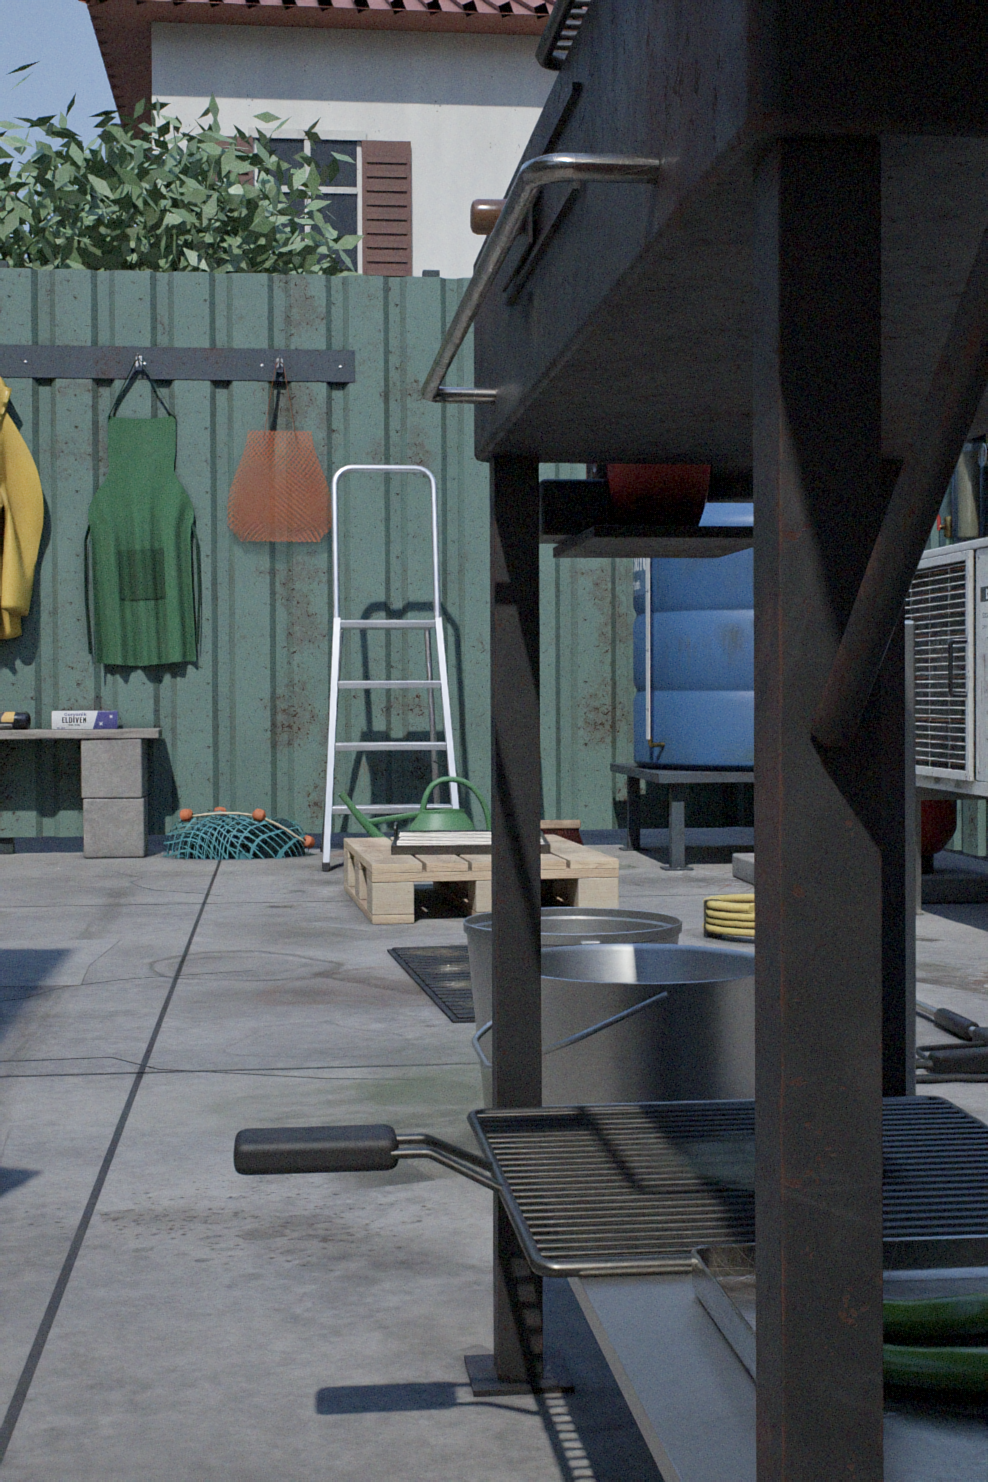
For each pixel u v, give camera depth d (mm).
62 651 6442
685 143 724
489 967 2322
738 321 949
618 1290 1063
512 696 1493
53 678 6459
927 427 524
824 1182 642
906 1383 894
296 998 3393
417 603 6576
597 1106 1491
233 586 6508
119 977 3654
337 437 6556
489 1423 1423
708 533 1558
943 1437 846
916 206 725
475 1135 1407
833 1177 642
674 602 5902
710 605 5824
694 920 4511
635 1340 981
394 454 6579
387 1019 3172
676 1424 869
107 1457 1364
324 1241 1894
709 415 1274
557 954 2167
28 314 6413
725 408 1242
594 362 1065
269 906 4848
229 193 10422
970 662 4137
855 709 617
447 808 5594
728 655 5796
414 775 6584
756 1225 673
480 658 6604
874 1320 644
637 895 5065
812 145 636
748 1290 1052
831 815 640
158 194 10315
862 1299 644
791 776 638
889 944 1531
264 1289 1744
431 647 6584
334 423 6554
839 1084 642
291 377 6513
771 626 647
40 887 5350
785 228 635
